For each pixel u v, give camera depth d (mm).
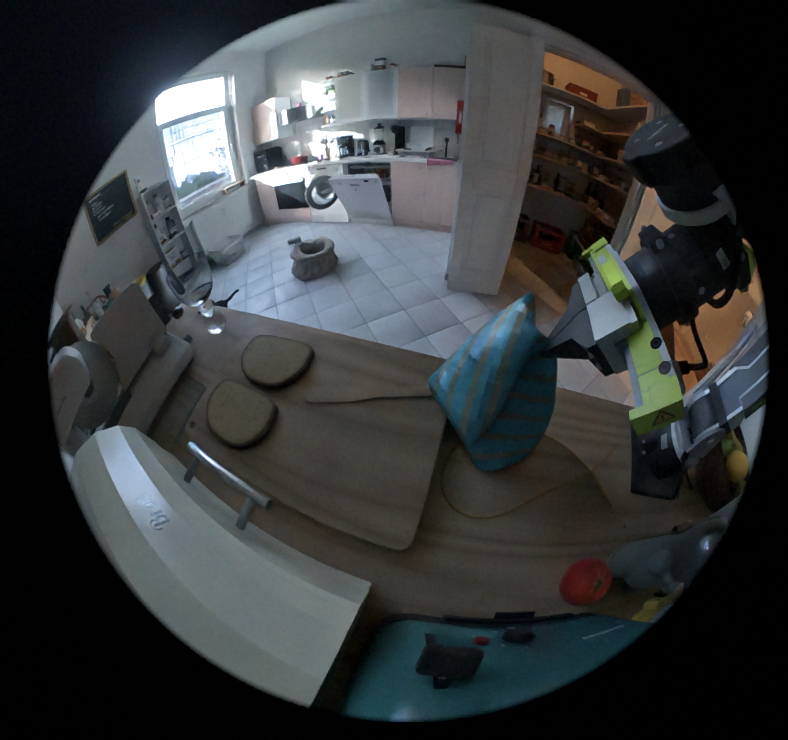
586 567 136
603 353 125
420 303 1829
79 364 105
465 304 1839
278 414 279
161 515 88
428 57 1230
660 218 802
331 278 2042
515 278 2126
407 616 141
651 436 238
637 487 204
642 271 95
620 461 248
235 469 228
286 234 2786
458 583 178
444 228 2669
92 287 767
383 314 1746
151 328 294
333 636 70
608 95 808
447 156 2337
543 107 1395
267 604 77
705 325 1402
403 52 1199
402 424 279
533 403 229
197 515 120
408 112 1739
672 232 71
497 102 771
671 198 52
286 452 250
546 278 2184
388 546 194
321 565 174
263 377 300
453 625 128
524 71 542
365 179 2035
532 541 202
